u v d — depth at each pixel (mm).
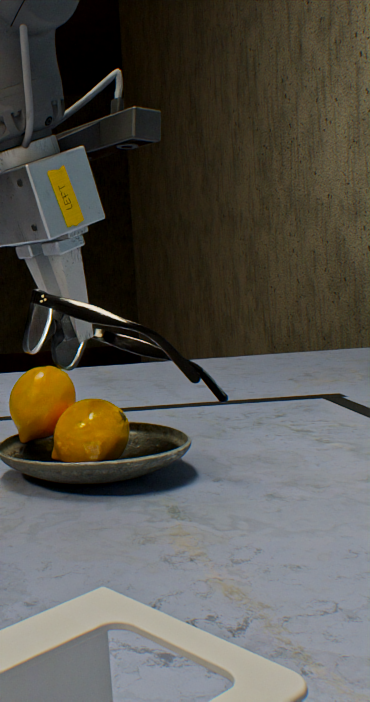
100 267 7871
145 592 458
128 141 662
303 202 1855
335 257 1708
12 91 608
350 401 935
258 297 2212
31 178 611
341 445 745
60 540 548
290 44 1872
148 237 3663
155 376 1209
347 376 1099
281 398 977
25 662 238
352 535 524
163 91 3165
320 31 1709
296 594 444
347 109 1608
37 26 587
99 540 543
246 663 228
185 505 603
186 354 3100
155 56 3265
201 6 2569
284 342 2042
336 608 425
